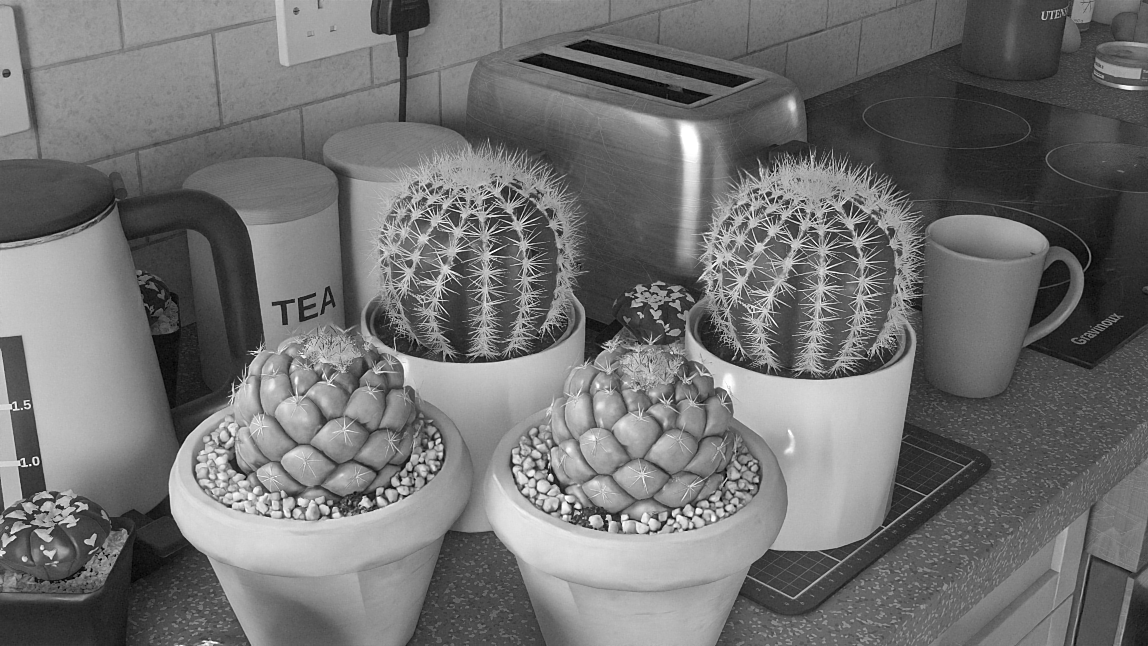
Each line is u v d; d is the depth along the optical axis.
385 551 0.733
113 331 0.840
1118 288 1.253
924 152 1.555
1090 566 1.203
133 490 0.868
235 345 0.916
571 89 1.117
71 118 1.055
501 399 0.880
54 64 1.033
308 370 0.742
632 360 0.755
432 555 0.785
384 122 1.168
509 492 0.750
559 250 0.885
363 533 0.727
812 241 0.838
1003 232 1.096
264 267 1.019
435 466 0.772
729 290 0.863
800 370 0.877
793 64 1.698
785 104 1.113
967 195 1.444
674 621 0.750
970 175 1.494
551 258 0.858
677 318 0.988
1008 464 1.006
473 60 1.326
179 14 1.093
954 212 1.403
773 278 0.837
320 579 0.739
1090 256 1.313
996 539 0.926
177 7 1.090
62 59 1.036
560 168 1.134
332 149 1.110
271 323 1.038
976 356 1.065
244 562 0.728
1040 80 1.815
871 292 0.856
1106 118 1.665
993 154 1.552
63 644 0.764
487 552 0.906
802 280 0.840
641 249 1.108
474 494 0.908
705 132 1.060
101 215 0.824
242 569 0.746
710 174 1.067
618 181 1.101
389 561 0.738
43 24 1.018
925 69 1.851
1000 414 1.068
